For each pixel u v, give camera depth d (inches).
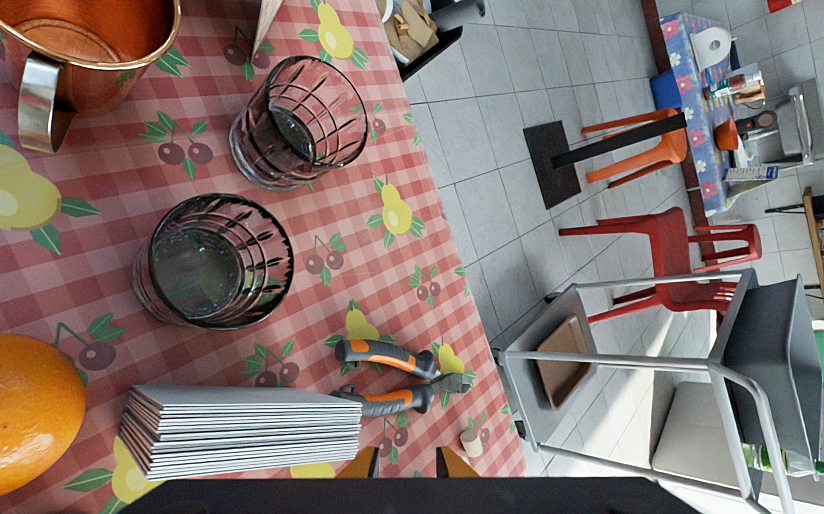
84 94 9.37
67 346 10.17
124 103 11.58
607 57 113.90
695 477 92.21
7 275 9.62
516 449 21.11
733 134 59.29
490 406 20.20
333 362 14.89
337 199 15.83
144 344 11.21
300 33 15.64
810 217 119.49
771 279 140.49
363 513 2.13
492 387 20.47
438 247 19.15
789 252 134.87
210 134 13.02
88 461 10.17
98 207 10.91
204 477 11.77
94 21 10.83
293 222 14.52
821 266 121.39
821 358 132.15
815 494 79.21
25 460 7.60
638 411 99.68
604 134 106.23
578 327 71.64
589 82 103.98
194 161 12.61
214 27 13.51
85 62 7.85
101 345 10.60
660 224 74.34
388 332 16.67
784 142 116.19
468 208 66.86
